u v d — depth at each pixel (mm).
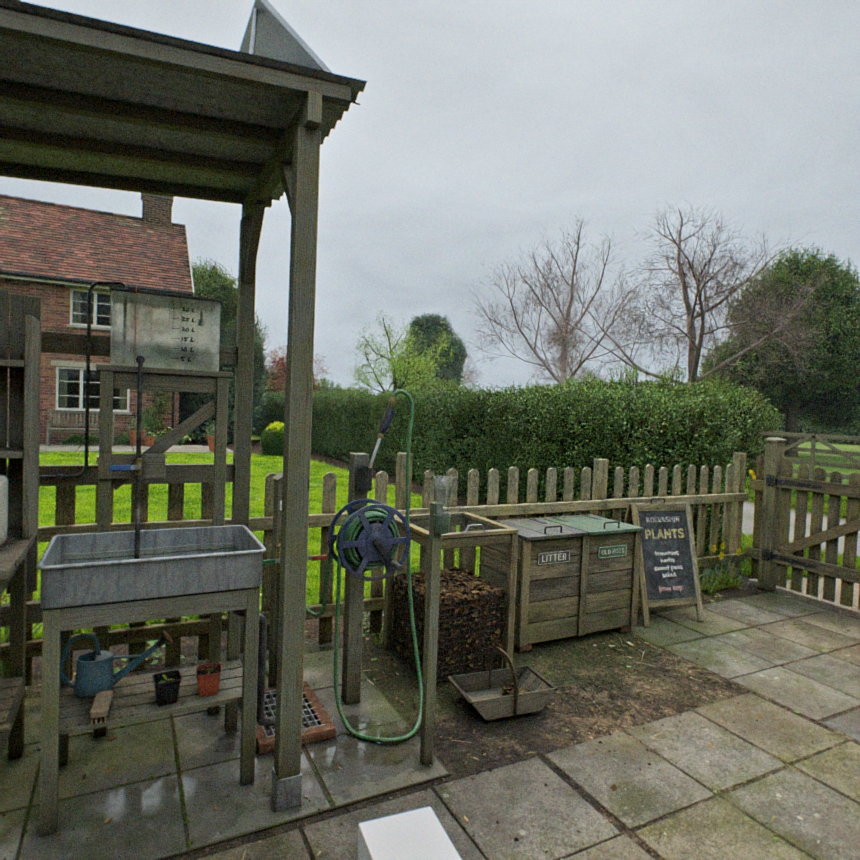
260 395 19557
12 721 1975
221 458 2496
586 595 3503
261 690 2183
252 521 3056
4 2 1474
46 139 2174
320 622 3296
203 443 18387
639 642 3541
